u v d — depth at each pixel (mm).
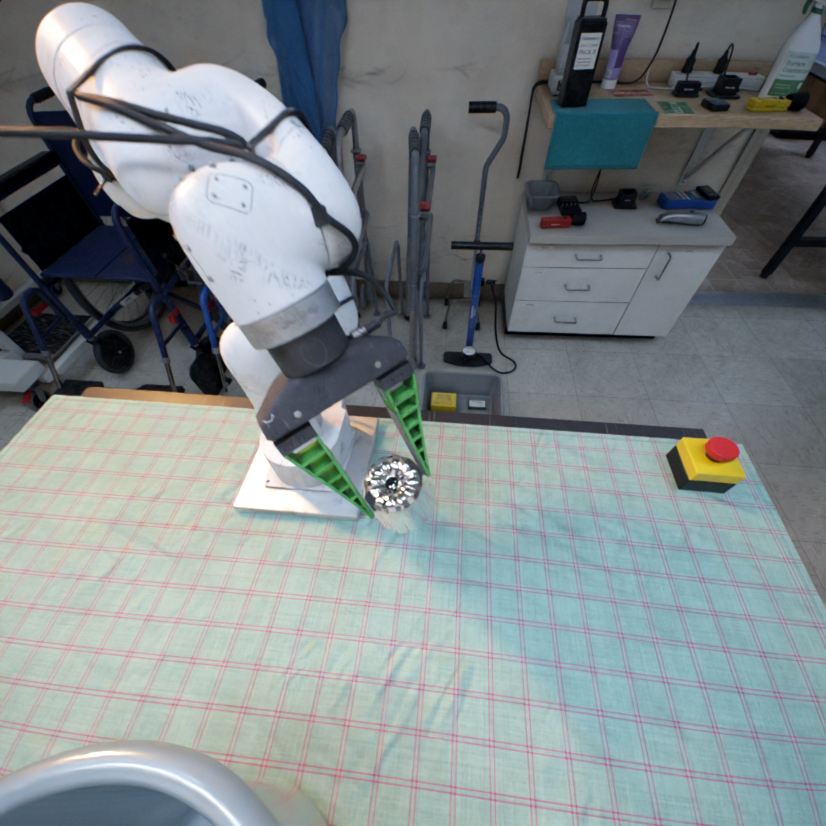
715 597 518
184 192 222
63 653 493
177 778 215
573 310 1727
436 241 1896
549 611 508
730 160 1542
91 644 499
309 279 262
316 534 578
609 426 695
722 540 564
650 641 487
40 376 1628
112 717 453
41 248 1434
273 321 259
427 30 1327
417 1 1275
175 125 251
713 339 1887
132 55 265
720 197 1638
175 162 257
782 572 536
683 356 1820
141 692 467
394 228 1865
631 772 416
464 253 1932
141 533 587
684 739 431
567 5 1203
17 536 589
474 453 661
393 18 1311
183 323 1502
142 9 1342
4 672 482
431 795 407
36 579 550
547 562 546
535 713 446
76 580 547
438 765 421
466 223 1815
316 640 493
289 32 1305
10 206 1971
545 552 555
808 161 3179
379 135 1576
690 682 462
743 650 481
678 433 683
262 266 242
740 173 1564
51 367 1499
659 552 554
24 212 1368
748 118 1134
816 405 1626
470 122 1515
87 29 268
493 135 1541
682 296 1631
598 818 395
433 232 1863
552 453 658
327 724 443
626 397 1672
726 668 470
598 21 1057
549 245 1504
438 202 1754
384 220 1840
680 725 438
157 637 501
